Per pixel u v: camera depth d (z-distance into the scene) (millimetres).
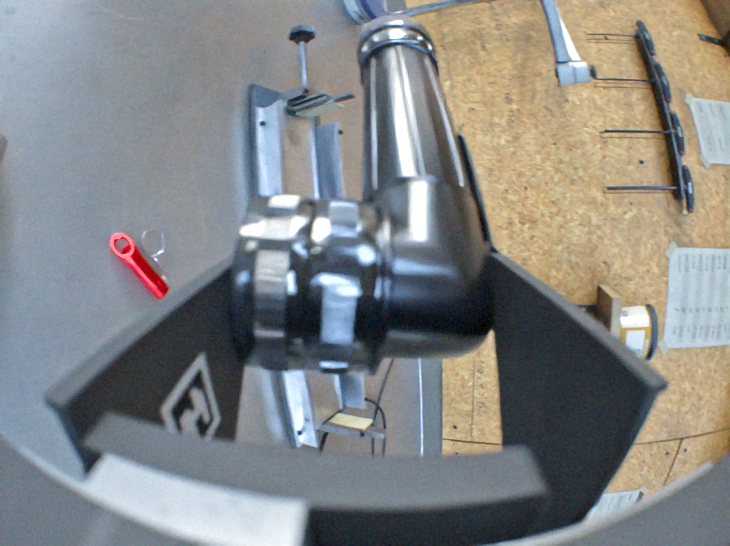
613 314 445
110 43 181
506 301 86
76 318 184
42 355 155
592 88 516
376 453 593
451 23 630
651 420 519
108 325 209
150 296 246
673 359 492
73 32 144
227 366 76
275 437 367
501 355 87
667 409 497
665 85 398
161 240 256
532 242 632
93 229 199
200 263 293
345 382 478
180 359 54
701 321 451
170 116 254
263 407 355
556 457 51
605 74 493
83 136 182
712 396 428
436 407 790
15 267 139
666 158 461
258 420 346
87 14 149
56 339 167
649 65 413
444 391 759
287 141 371
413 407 763
